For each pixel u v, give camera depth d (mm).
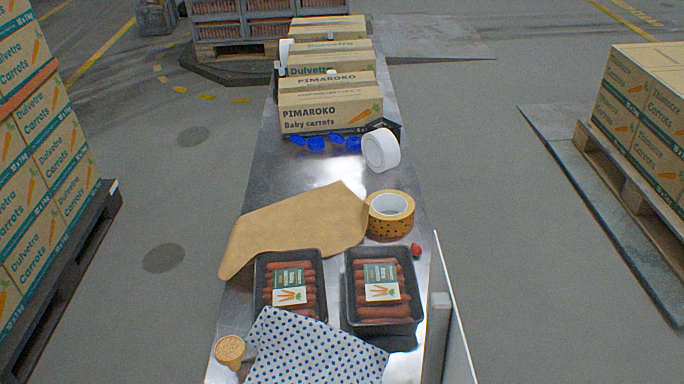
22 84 1761
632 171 2123
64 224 1989
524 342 1675
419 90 3331
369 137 1221
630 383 1528
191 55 3929
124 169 2707
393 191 1106
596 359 1605
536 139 2744
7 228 1645
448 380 597
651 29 4093
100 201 2218
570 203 2270
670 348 1621
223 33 3606
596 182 2318
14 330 1637
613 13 4471
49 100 1924
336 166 1291
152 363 1681
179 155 2798
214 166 2684
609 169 2362
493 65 3617
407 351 822
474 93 3253
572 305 1791
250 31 3637
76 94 3582
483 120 2950
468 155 2645
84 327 1822
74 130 2098
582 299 1811
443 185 2435
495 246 2065
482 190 2386
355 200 1163
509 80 3392
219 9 3501
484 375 1582
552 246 2047
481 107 3087
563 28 4201
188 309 1870
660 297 1743
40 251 1820
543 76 3420
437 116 3019
